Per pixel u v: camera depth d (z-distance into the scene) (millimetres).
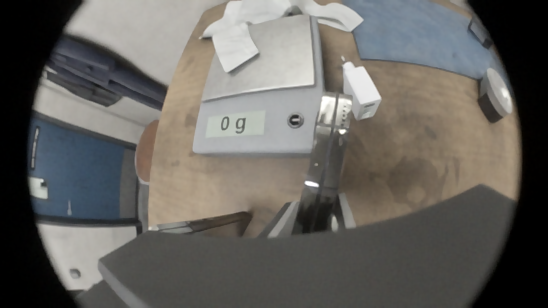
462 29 133
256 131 197
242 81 210
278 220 66
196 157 285
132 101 1072
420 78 183
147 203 1615
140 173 721
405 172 178
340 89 224
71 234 651
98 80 552
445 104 163
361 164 199
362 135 205
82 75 448
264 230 58
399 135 187
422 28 181
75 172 896
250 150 198
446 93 163
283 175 230
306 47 189
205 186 268
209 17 389
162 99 962
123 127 1421
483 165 122
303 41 192
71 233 655
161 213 297
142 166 722
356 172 200
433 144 167
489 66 104
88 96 709
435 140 166
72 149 859
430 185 161
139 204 1679
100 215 1160
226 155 226
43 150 459
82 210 930
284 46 200
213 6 406
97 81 561
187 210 274
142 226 1609
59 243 452
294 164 228
